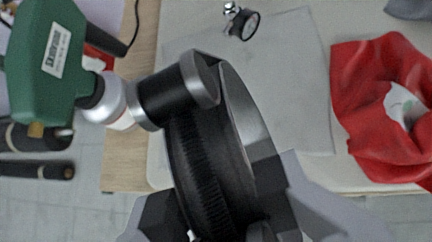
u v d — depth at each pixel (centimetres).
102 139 155.1
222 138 8.8
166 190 8.6
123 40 56.3
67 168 151.1
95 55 41.3
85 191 149.4
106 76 42.1
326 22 37.8
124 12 58.9
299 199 6.0
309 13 39.1
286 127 35.8
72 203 150.8
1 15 58.1
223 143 8.8
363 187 30.4
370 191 30.6
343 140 32.7
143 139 47.1
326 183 32.1
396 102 24.5
